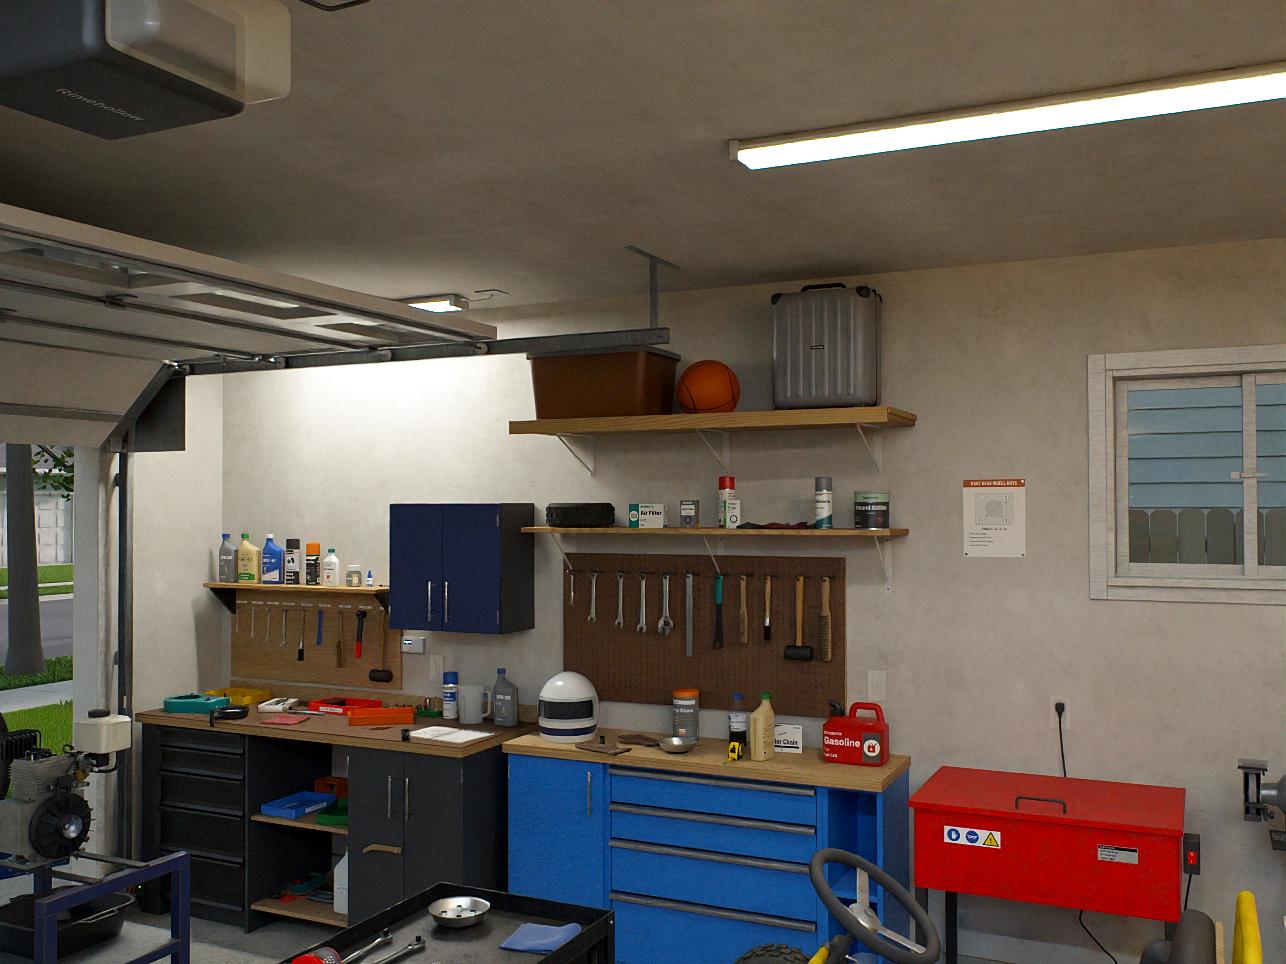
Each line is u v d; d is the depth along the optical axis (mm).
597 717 4659
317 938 4925
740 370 4620
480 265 4219
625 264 4209
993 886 3592
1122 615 4000
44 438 4840
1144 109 2431
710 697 4630
